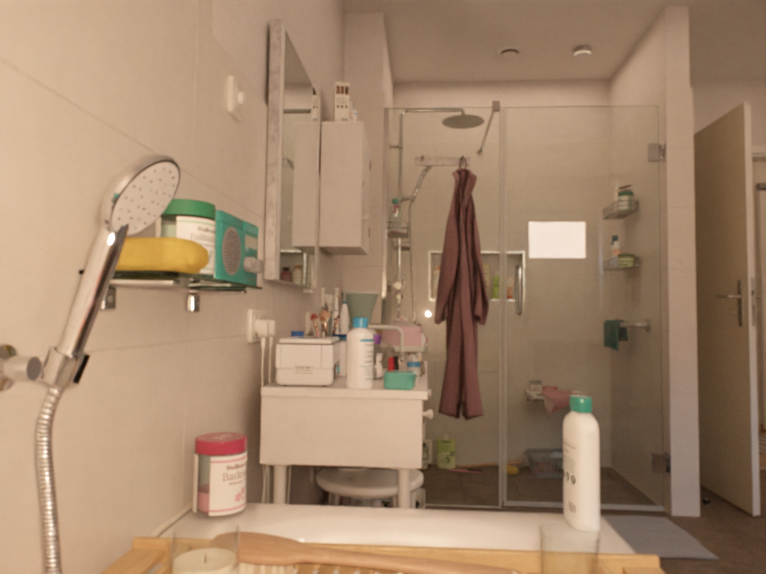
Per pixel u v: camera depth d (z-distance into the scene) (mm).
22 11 628
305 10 2115
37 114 654
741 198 2970
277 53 1598
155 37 934
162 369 970
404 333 2342
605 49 3493
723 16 3096
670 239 2925
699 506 2843
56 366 576
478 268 2896
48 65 672
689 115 2955
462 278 2851
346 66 3098
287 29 1848
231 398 1317
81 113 737
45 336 671
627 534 2576
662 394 2974
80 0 732
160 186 607
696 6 3001
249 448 1455
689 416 2870
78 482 738
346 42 3106
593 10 3053
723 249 3139
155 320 943
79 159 733
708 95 3881
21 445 633
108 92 798
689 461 2857
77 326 585
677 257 2918
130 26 856
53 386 587
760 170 5233
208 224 864
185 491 1068
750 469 2866
